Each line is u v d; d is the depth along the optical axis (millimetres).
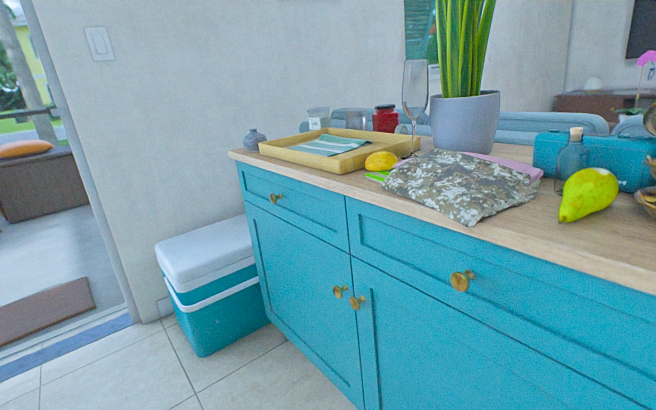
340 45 1973
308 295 1054
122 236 1513
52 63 1291
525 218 483
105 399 1265
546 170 607
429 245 603
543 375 490
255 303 1489
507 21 2895
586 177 458
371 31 2082
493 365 566
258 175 1080
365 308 808
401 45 2248
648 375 391
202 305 1277
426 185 576
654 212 420
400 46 2245
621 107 3112
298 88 1872
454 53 737
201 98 1589
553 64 3528
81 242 2663
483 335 555
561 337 455
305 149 1015
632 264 360
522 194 539
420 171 624
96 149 1392
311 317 1082
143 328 1620
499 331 533
